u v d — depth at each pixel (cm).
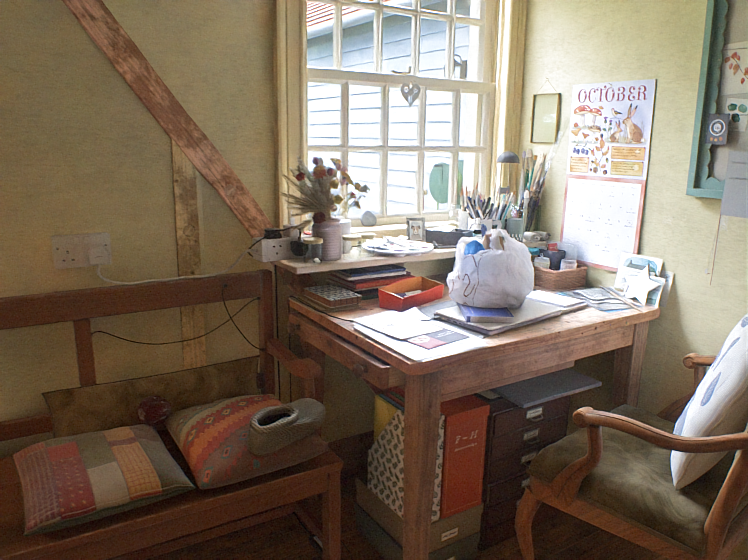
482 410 172.5
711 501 137.0
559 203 225.0
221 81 175.6
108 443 149.1
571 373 201.9
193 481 150.4
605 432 168.9
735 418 131.1
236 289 185.2
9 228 154.2
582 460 143.3
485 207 220.9
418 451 149.2
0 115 147.9
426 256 198.8
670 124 184.0
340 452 225.7
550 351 169.2
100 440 150.2
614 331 183.6
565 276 209.3
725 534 128.5
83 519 128.6
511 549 190.7
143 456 143.8
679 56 178.8
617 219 203.3
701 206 178.7
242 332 195.6
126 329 175.7
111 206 166.6
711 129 171.1
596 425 138.8
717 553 129.1
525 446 190.3
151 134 168.3
